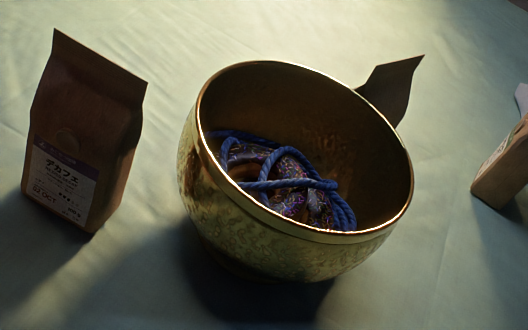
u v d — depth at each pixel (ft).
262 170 1.753
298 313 1.826
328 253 1.512
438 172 2.568
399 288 2.043
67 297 1.596
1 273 1.574
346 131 2.011
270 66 1.878
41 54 2.177
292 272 1.562
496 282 2.238
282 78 1.939
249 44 2.701
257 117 2.029
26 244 1.655
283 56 2.735
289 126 2.065
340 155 2.044
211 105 1.874
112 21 2.455
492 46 3.623
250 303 1.789
